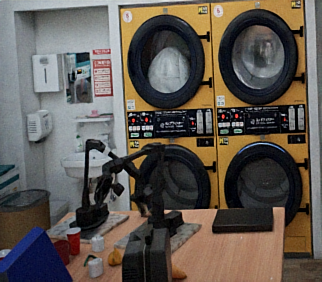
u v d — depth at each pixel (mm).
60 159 4878
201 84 4311
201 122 4366
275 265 2473
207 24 4310
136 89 4350
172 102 4326
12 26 4456
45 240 2321
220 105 4352
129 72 4343
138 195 3111
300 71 4271
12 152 4543
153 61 4642
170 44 5092
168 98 4335
